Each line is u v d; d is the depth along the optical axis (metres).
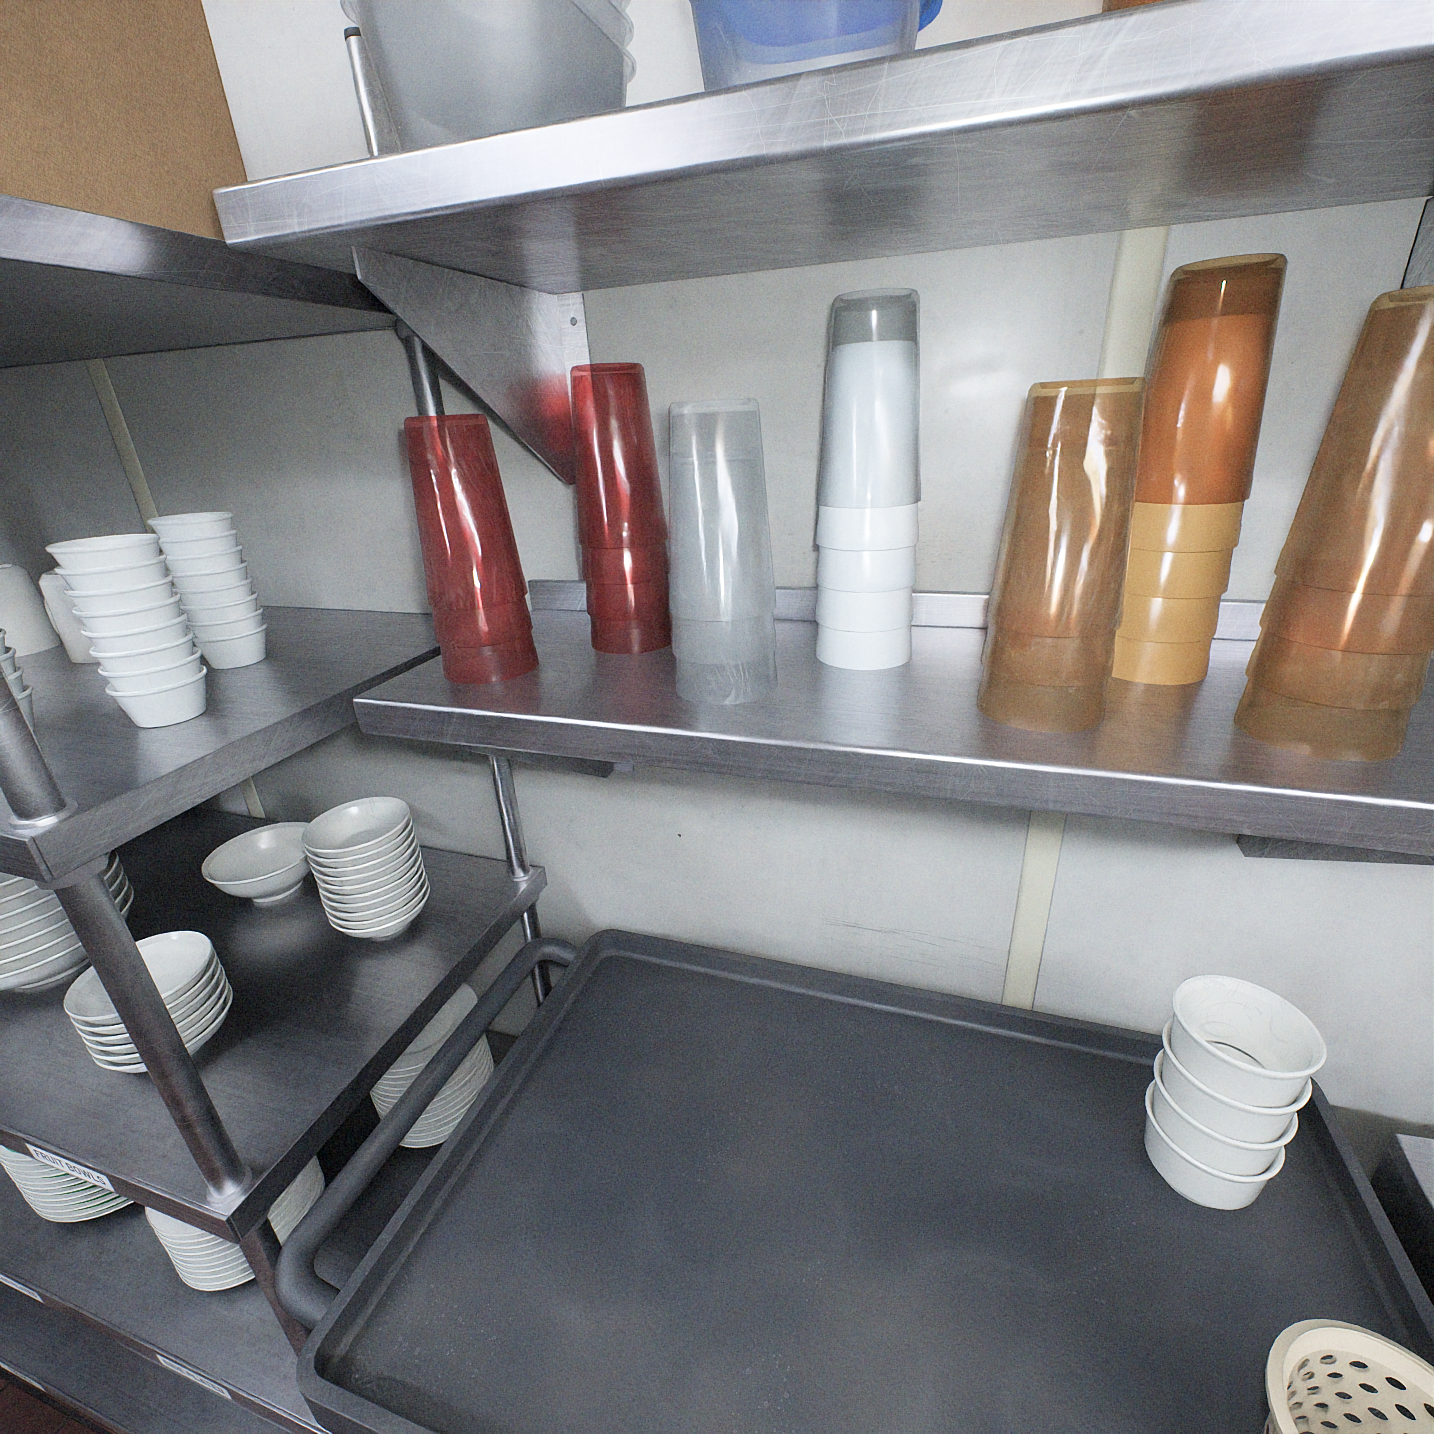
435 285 0.544
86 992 0.695
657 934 1.017
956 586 0.697
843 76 0.332
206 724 0.584
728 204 0.423
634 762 0.531
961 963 0.872
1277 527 0.596
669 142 0.365
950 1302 0.549
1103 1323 0.532
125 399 0.933
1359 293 0.524
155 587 0.554
